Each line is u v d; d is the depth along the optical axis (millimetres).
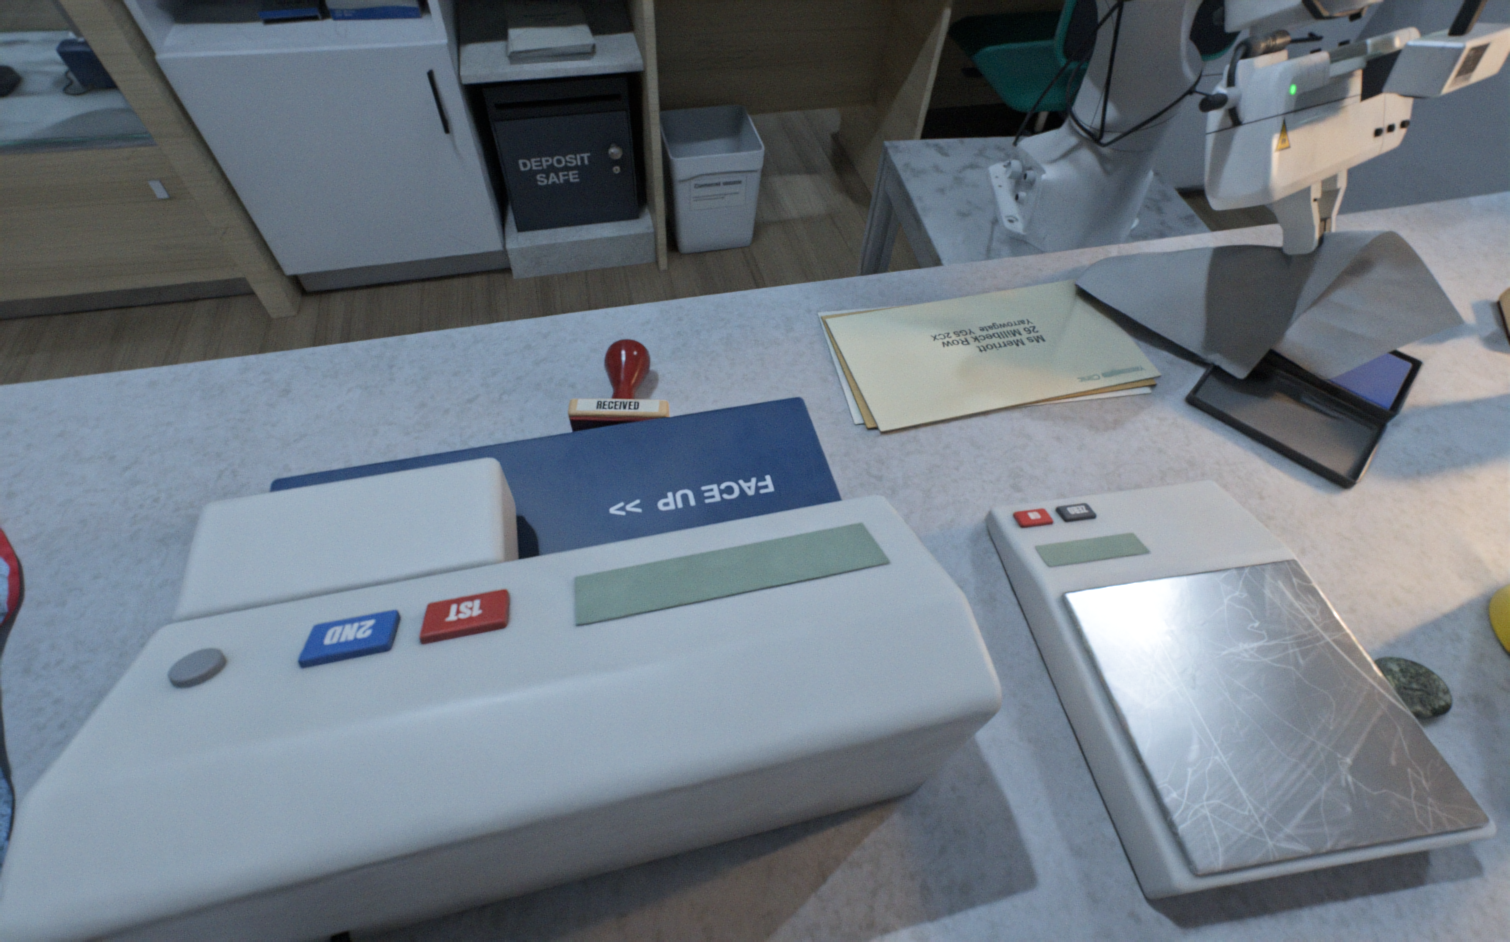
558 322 529
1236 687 338
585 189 1821
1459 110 1767
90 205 1551
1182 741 321
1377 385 501
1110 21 711
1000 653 386
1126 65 735
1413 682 377
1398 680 377
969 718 243
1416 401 513
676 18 1765
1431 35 393
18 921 195
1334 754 321
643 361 475
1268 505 453
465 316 1819
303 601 282
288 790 213
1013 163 924
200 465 441
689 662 240
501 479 335
